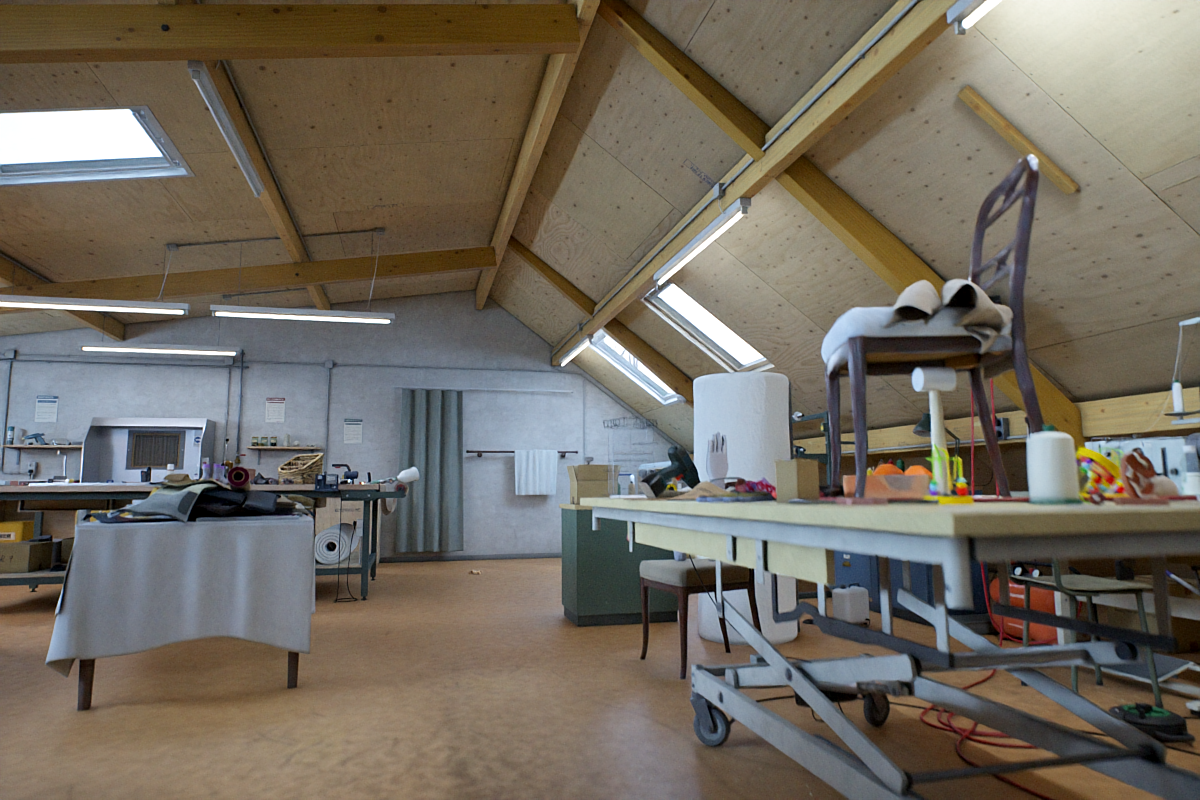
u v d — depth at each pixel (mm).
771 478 4172
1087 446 3450
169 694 3151
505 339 9569
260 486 5668
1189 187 2758
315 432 8883
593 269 6780
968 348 1838
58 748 2494
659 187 4956
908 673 1504
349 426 8979
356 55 3442
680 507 1979
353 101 4571
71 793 2119
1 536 7555
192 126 4554
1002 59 2782
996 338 1807
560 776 2218
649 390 8858
